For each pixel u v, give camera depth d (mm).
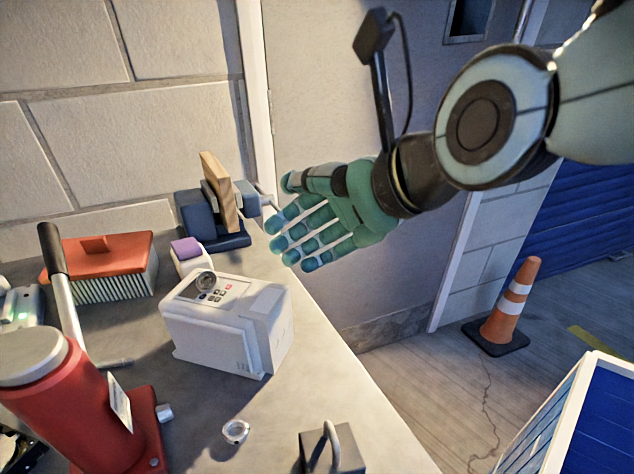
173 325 453
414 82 964
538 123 199
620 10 170
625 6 170
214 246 696
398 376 1665
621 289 2099
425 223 1336
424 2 846
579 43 179
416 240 1378
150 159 837
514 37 939
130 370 496
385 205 304
